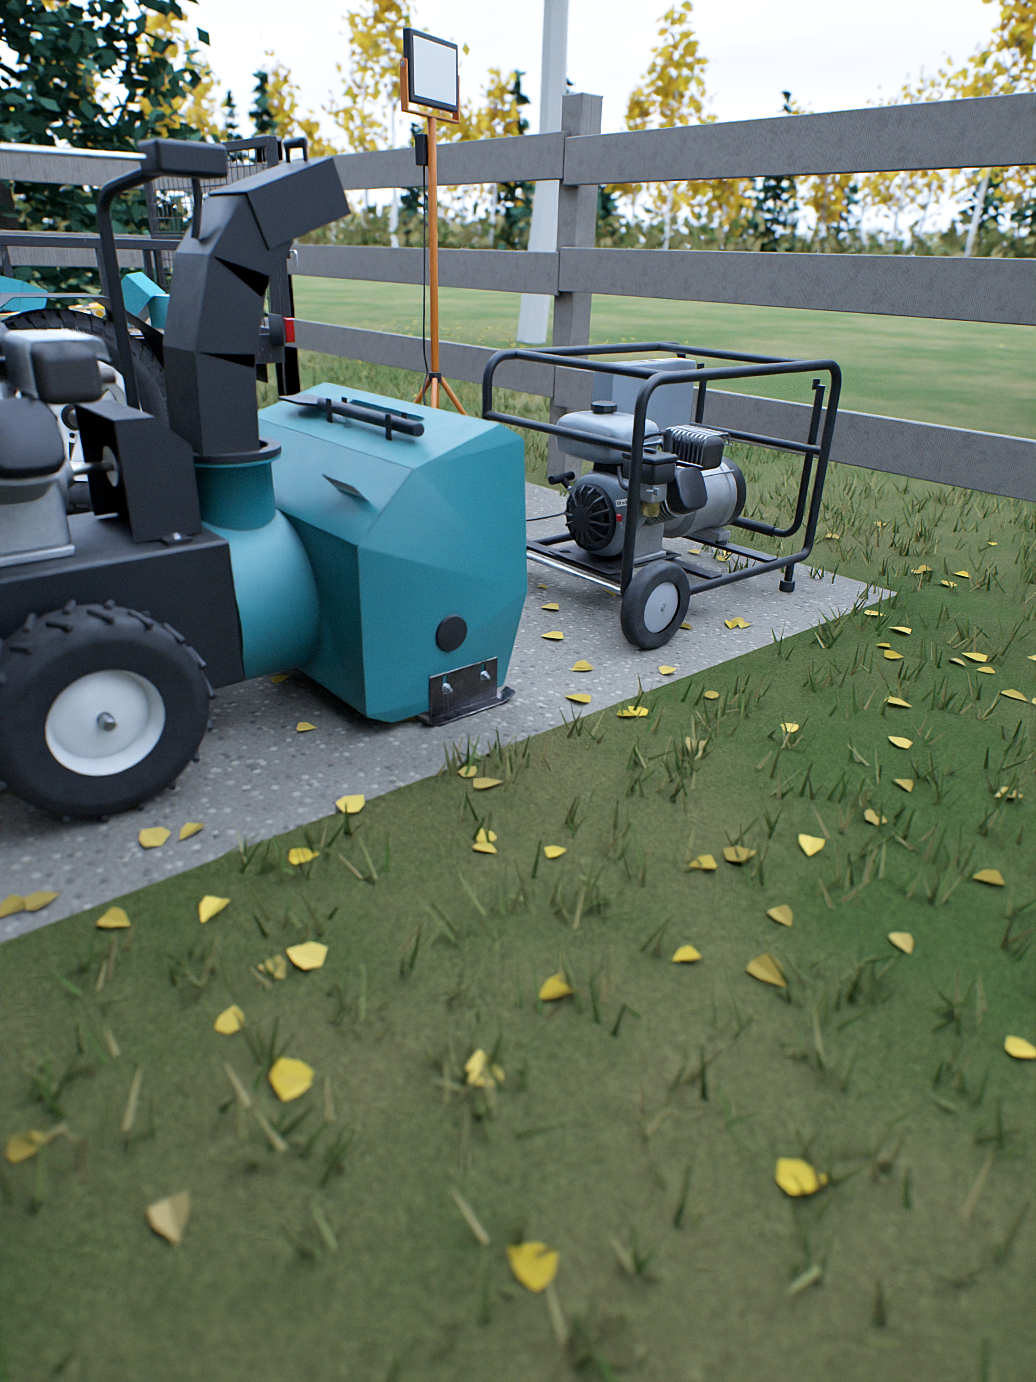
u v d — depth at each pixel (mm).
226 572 1484
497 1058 964
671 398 2449
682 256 2747
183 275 1437
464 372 3700
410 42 2431
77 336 1197
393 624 1548
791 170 2412
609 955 1082
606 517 2132
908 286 2261
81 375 1195
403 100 2484
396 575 1516
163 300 3284
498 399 5343
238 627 1535
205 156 1343
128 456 1367
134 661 1290
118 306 1480
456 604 1625
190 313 1418
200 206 1394
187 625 1472
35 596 1305
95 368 1205
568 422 2163
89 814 1332
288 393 5000
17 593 1288
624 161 2817
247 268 1412
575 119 2950
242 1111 882
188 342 1423
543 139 3045
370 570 1478
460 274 3556
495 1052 955
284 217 1416
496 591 1677
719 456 2101
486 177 3301
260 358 3177
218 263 1381
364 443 1605
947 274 2184
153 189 3807
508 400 5080
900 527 2968
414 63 2461
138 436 1366
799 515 2424
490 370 2128
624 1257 777
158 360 2956
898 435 2382
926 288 2229
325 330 4441
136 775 1355
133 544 1428
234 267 1399
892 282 2288
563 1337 725
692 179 2652
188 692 1359
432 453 1502
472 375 3665
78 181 3997
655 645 2011
